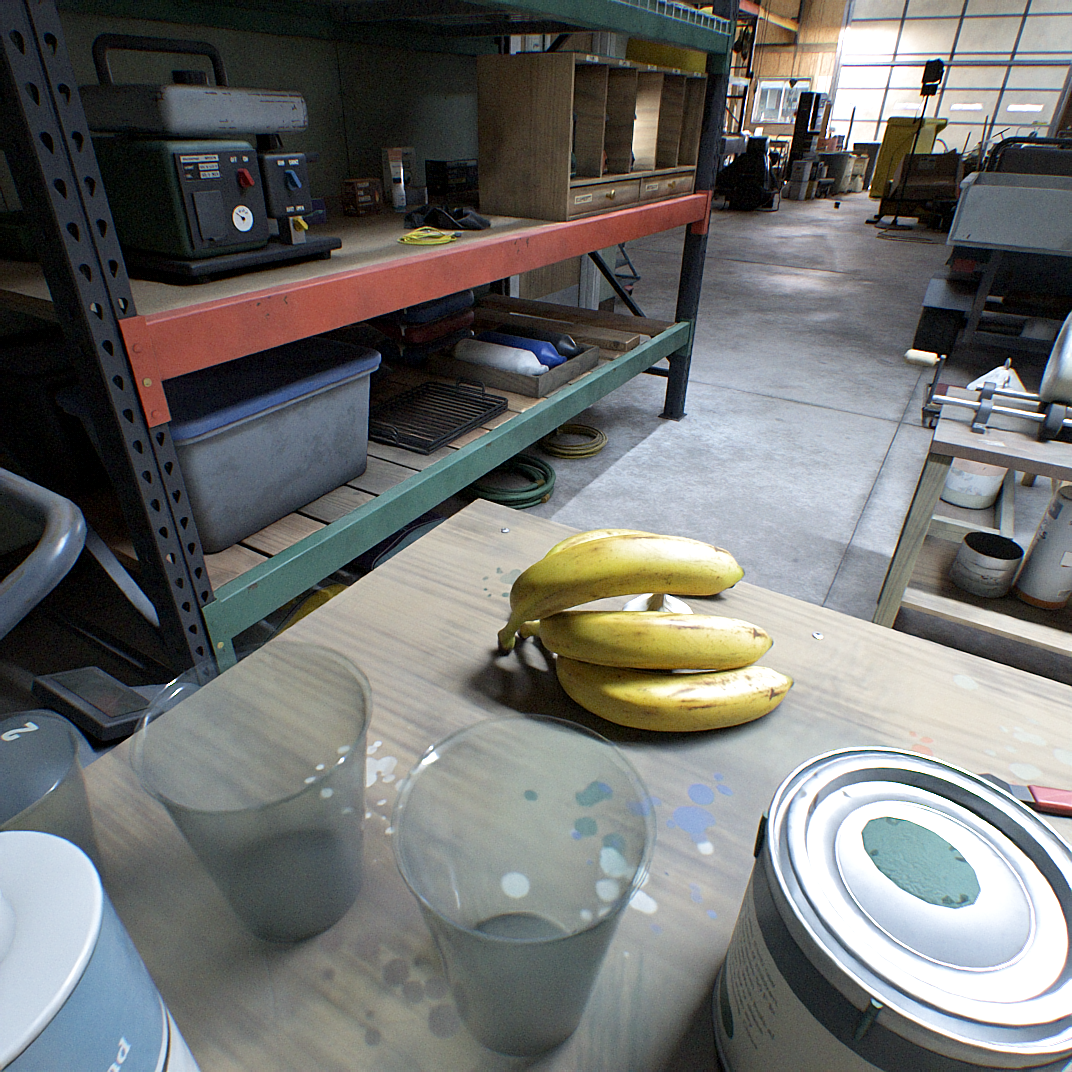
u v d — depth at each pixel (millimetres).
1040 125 13888
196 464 1293
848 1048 214
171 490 1129
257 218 1290
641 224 2350
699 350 4283
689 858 369
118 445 1050
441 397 2191
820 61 15337
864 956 205
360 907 344
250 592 1337
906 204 9690
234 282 1266
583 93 2041
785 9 15266
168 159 1135
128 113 1157
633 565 423
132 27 1869
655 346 2783
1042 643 1552
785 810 258
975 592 1701
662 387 3691
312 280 1281
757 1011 252
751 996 255
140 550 1172
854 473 2839
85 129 877
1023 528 2479
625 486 2705
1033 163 3989
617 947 329
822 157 12949
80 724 673
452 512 2508
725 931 336
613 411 3382
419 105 2830
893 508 2590
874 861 238
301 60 2324
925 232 9005
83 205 902
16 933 118
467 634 524
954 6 13781
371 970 318
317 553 1465
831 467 2884
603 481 2739
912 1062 201
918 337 4030
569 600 433
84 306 937
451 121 3014
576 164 2074
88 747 666
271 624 1815
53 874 128
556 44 2864
